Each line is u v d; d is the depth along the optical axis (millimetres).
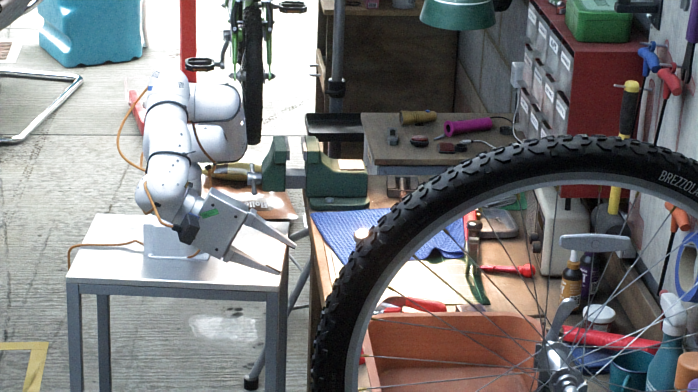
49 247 5296
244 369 4538
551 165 1815
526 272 3112
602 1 2923
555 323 2010
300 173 3443
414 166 3667
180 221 2792
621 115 2765
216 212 2802
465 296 3019
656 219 2728
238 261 2851
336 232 3283
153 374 4489
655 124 2732
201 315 4857
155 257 3187
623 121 2761
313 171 3411
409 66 5033
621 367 2684
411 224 1826
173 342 4680
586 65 2827
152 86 2855
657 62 2635
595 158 1818
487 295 3035
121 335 4709
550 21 3006
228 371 4523
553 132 2984
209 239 2823
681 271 2436
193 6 6261
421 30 4989
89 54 7202
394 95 5068
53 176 5913
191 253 3191
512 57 4161
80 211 5603
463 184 1815
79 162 6063
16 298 4919
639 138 2832
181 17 6270
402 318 2611
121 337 4697
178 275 3119
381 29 4974
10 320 4774
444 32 5000
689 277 2435
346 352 1897
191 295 3108
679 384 2399
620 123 2771
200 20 8056
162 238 3173
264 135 6443
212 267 3162
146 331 4740
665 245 2676
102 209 5628
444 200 1818
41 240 5348
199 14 8164
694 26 2399
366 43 4987
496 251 3238
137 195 2786
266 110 6747
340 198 3441
